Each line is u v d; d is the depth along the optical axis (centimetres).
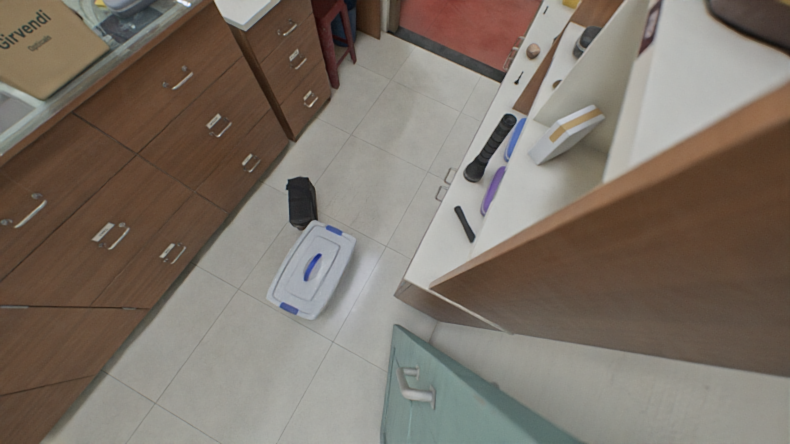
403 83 196.5
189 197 115.7
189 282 138.3
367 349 135.1
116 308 108.7
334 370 130.7
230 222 150.6
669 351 26.6
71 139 72.5
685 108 15.6
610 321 27.0
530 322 43.9
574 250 18.7
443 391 29.6
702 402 24.3
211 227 136.1
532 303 34.2
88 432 114.7
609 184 14.0
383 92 192.0
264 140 141.4
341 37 195.0
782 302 13.7
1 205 66.5
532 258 22.9
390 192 165.8
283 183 161.4
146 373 123.6
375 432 123.8
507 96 85.8
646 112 15.2
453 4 231.7
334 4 152.8
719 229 11.7
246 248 146.6
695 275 15.0
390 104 188.9
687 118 15.3
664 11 18.7
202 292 137.2
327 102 184.6
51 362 95.4
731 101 16.1
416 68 202.6
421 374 43.7
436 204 165.8
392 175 169.9
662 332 23.5
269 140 145.0
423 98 193.4
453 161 177.5
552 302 30.3
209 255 143.6
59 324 91.8
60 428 114.4
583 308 27.4
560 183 44.1
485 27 225.3
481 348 74.3
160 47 80.9
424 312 131.5
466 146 182.5
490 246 39.3
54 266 82.6
